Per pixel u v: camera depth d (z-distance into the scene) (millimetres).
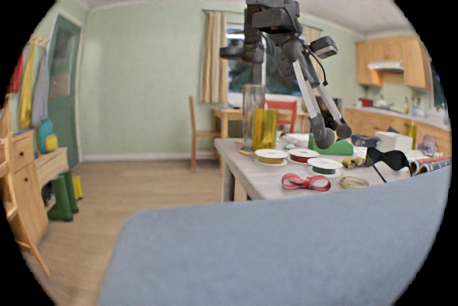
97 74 2703
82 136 2868
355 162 515
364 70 3231
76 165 2724
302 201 182
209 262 109
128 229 145
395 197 176
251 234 136
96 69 2680
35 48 1293
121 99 2875
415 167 467
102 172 2534
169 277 97
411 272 96
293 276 97
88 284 837
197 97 3087
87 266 973
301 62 402
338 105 2373
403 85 2633
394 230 122
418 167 420
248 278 97
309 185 379
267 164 531
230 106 3050
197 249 120
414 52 1934
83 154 2933
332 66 3357
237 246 123
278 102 2193
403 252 102
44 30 1342
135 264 105
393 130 911
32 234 893
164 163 3025
